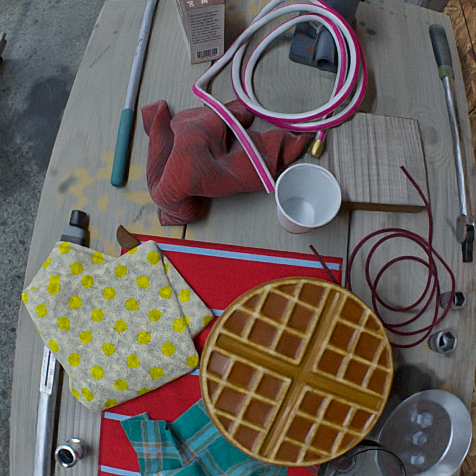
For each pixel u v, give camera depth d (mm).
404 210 574
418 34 671
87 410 507
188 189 493
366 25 667
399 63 651
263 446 339
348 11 547
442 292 564
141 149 592
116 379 476
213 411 342
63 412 504
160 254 550
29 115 1550
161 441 496
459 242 572
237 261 561
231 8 660
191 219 551
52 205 567
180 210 515
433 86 644
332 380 354
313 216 579
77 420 502
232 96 617
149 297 527
